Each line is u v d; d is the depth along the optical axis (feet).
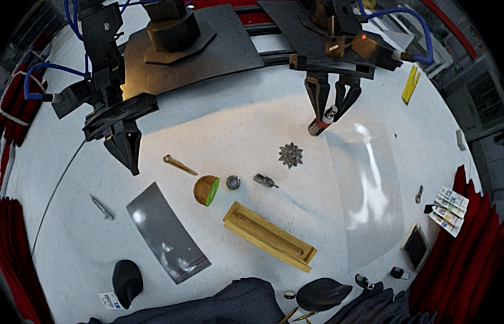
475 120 2.517
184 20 0.840
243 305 0.726
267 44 1.241
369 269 0.883
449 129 1.135
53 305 0.664
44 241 0.861
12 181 0.980
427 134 1.100
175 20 0.840
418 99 1.187
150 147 1.055
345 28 0.472
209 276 0.898
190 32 0.970
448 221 0.734
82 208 0.962
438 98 1.231
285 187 1.005
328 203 0.984
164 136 1.069
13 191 0.942
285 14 1.209
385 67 0.370
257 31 1.223
